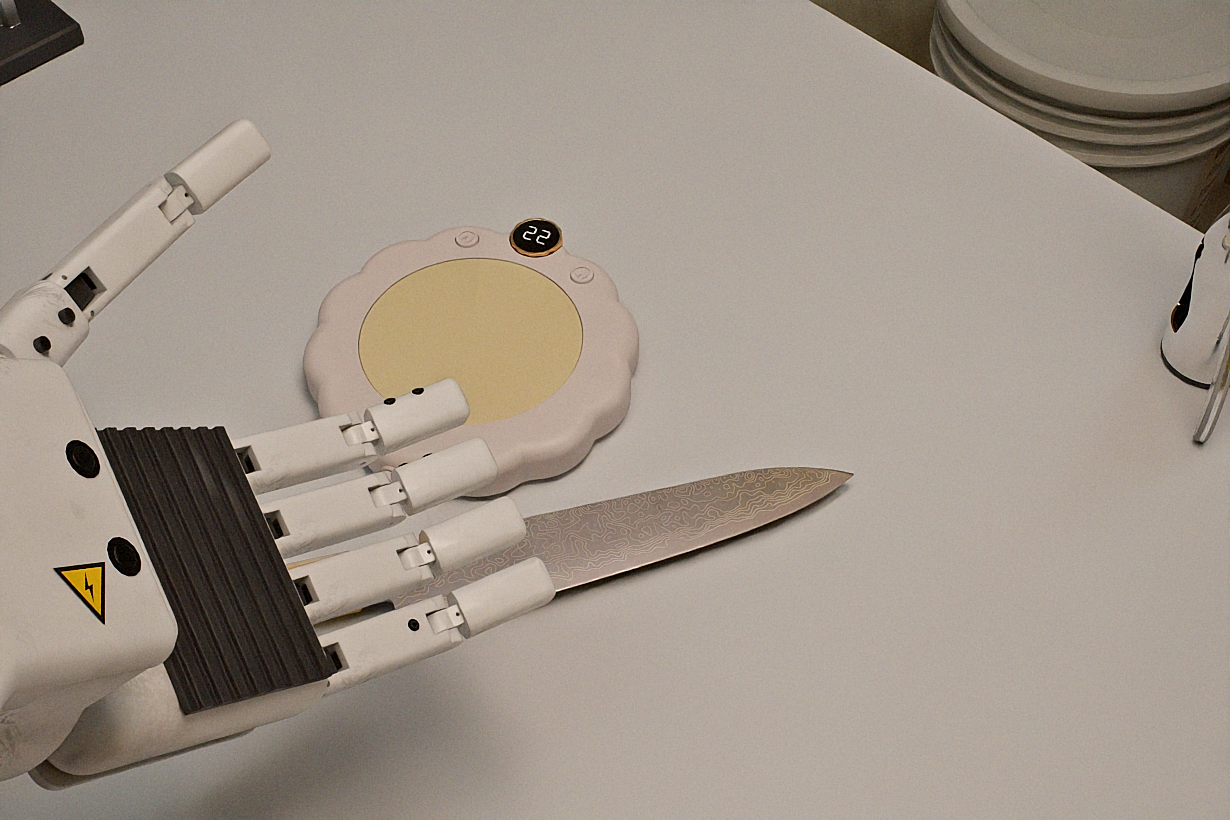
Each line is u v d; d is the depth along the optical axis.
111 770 0.384
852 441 0.644
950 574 0.604
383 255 0.681
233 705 0.394
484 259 0.680
